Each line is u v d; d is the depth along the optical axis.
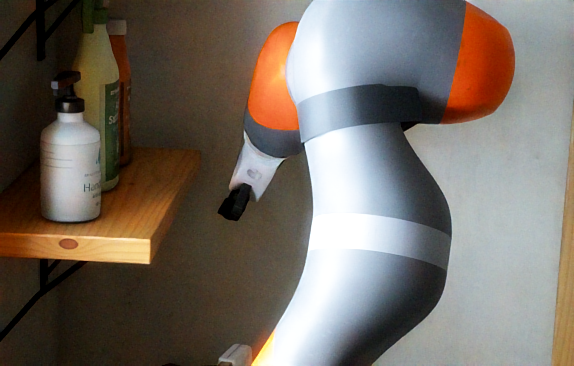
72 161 1.632
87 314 2.155
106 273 2.136
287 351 1.275
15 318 1.712
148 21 2.034
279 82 1.692
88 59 1.754
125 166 1.932
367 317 1.272
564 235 2.062
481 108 1.367
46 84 2.002
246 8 2.021
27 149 1.908
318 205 1.328
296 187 2.085
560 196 2.066
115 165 1.806
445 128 2.050
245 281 2.127
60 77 1.606
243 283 2.128
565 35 2.006
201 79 2.051
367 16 1.319
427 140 2.056
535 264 2.095
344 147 1.302
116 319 2.154
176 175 1.893
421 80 1.328
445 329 2.129
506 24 2.007
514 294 2.108
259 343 2.151
